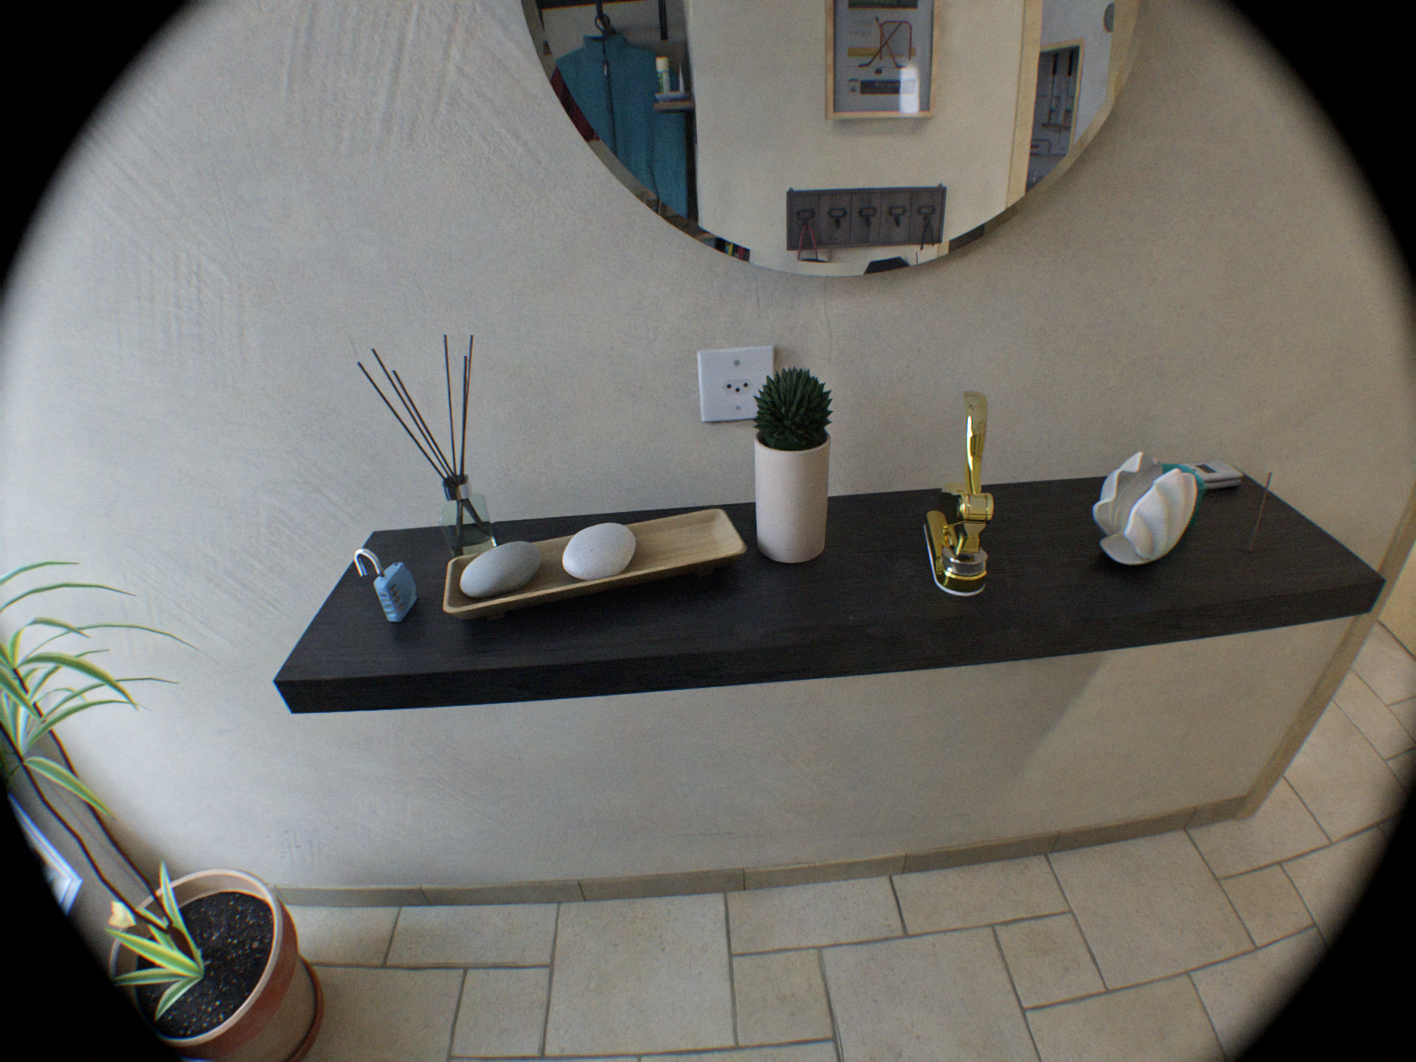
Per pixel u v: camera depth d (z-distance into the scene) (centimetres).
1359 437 82.0
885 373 74.3
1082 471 82.7
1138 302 70.9
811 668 61.0
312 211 61.3
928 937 120.2
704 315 69.7
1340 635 104.3
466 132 58.7
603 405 74.5
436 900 128.6
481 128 58.6
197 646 90.5
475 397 73.1
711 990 114.6
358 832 116.3
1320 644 105.0
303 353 69.0
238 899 106.8
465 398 63.3
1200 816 130.5
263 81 54.3
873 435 78.4
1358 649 105.0
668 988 115.3
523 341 70.0
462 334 69.2
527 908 129.8
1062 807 124.5
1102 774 119.5
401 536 79.9
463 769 107.3
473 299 67.3
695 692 100.3
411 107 57.1
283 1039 97.2
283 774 106.7
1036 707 107.1
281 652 91.8
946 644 60.3
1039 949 115.7
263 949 99.2
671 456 78.4
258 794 109.6
